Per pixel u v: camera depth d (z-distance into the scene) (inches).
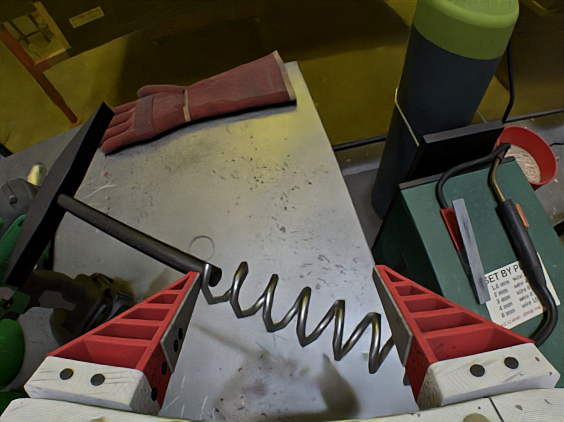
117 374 3.02
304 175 17.17
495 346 3.39
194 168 18.18
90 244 16.68
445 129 23.62
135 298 15.01
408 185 24.19
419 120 24.17
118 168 18.93
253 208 16.60
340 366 12.74
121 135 18.93
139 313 4.43
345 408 11.90
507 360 2.78
